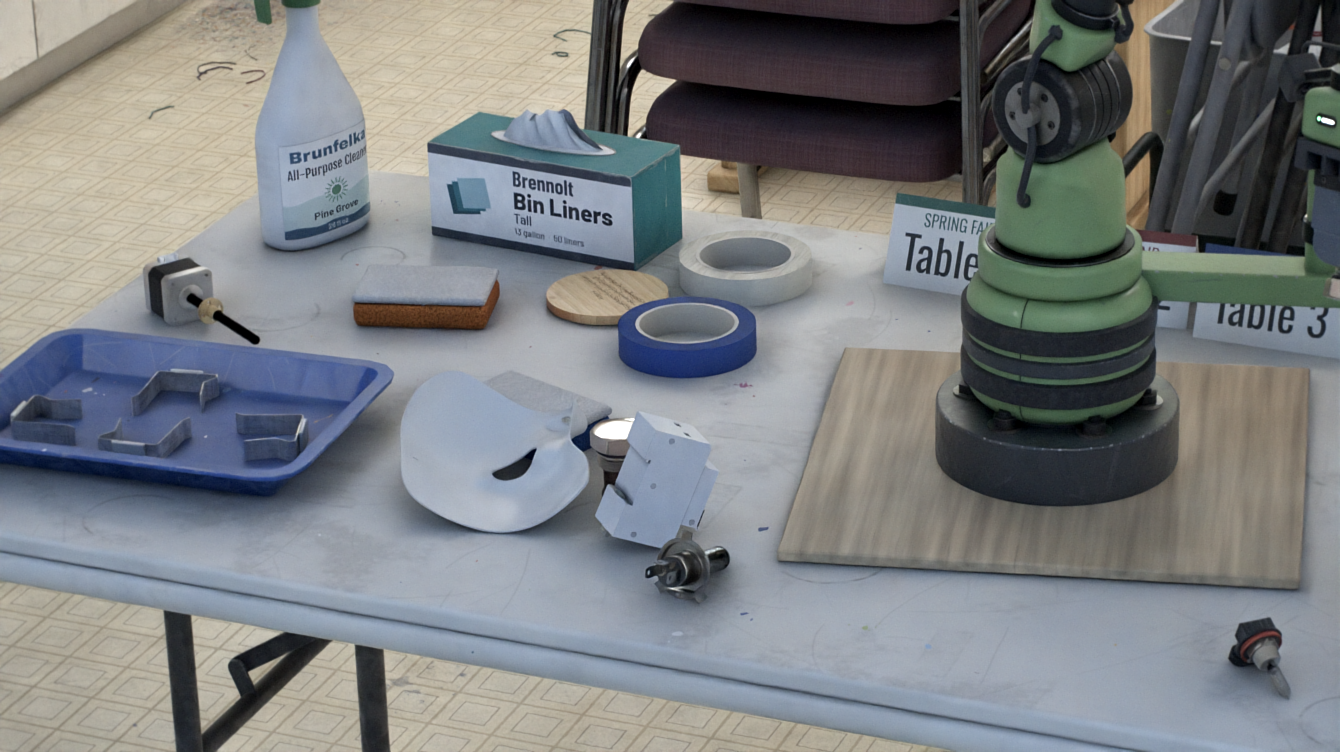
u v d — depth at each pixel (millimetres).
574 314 3022
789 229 3204
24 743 3918
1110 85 2619
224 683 4029
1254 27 4056
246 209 3278
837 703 2471
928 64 4154
